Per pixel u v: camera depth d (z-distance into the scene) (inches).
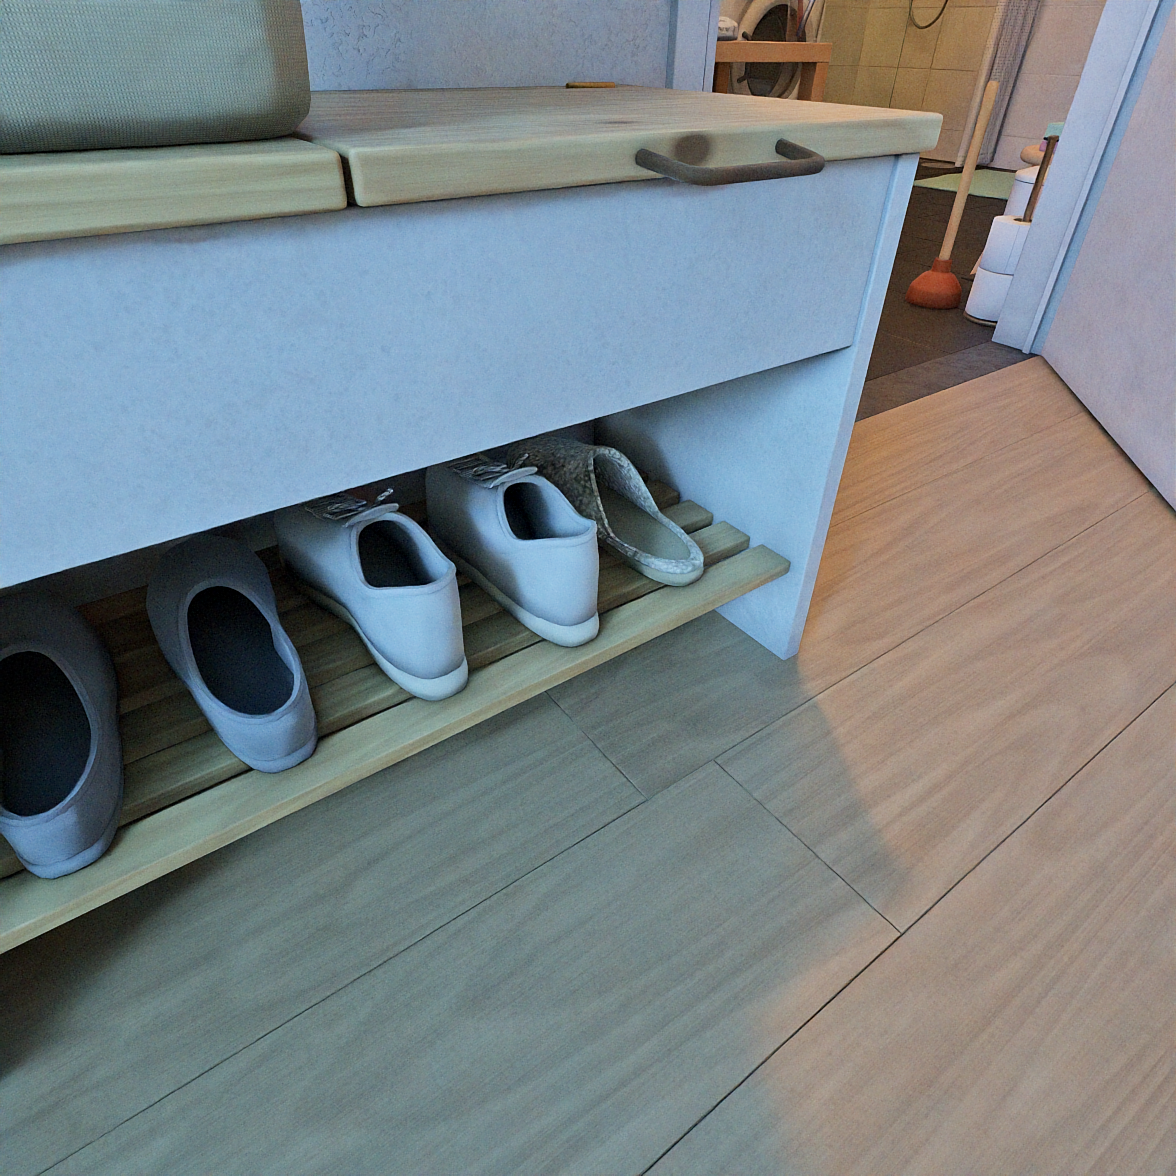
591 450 27.68
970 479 42.32
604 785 24.66
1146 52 48.03
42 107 9.96
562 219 14.70
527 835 23.08
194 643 22.52
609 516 28.53
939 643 30.76
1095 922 21.10
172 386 12.07
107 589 25.77
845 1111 17.28
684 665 29.43
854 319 21.78
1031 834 23.41
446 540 26.31
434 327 14.23
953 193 121.70
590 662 23.21
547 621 23.09
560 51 25.86
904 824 23.63
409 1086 17.54
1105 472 43.28
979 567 35.25
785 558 27.63
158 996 19.08
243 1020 18.65
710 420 28.47
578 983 19.51
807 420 24.69
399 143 12.12
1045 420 49.11
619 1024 18.72
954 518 38.83
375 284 13.18
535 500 26.18
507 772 25.03
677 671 29.14
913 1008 19.14
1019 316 59.54
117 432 11.93
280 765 19.05
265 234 11.79
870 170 19.12
